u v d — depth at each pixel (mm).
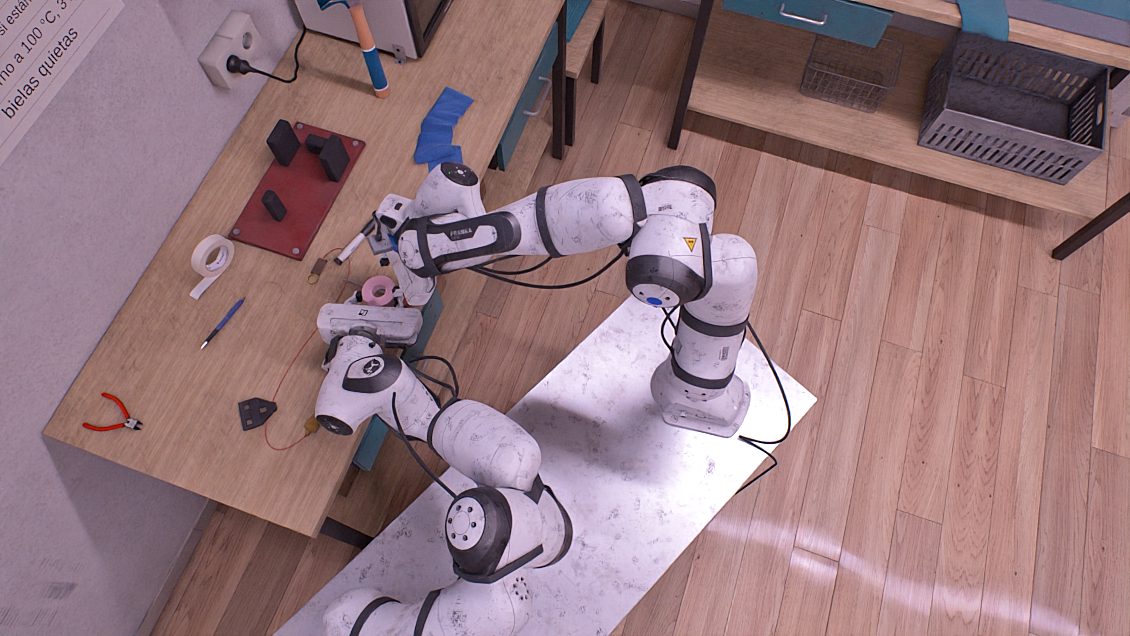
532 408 1627
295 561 2211
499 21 1932
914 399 2420
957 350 2488
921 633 2139
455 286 2376
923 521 2264
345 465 1474
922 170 2513
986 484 2310
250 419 1502
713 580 2194
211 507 2243
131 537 1909
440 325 2322
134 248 1592
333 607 1119
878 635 2136
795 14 2047
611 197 1016
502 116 1810
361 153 1765
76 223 1420
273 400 1520
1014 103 2623
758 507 2279
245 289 1621
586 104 2891
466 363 2462
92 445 1482
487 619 984
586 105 2889
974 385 2439
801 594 2179
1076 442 2364
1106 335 2512
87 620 1839
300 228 1667
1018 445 2359
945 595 2180
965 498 2292
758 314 2538
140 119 1494
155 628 2136
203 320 1592
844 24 2022
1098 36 1857
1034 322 2530
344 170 1723
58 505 1613
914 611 2162
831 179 2757
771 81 2663
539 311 2539
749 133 2839
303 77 1856
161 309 1601
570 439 1600
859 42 2058
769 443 1467
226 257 1626
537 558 1034
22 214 1299
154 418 1505
